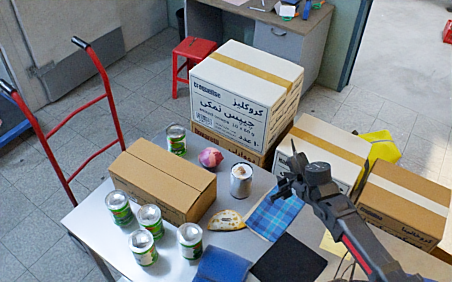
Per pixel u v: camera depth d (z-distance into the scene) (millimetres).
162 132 1449
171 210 1080
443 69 3367
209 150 1289
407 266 1063
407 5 4398
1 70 2598
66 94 2920
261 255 1090
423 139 2659
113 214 1091
